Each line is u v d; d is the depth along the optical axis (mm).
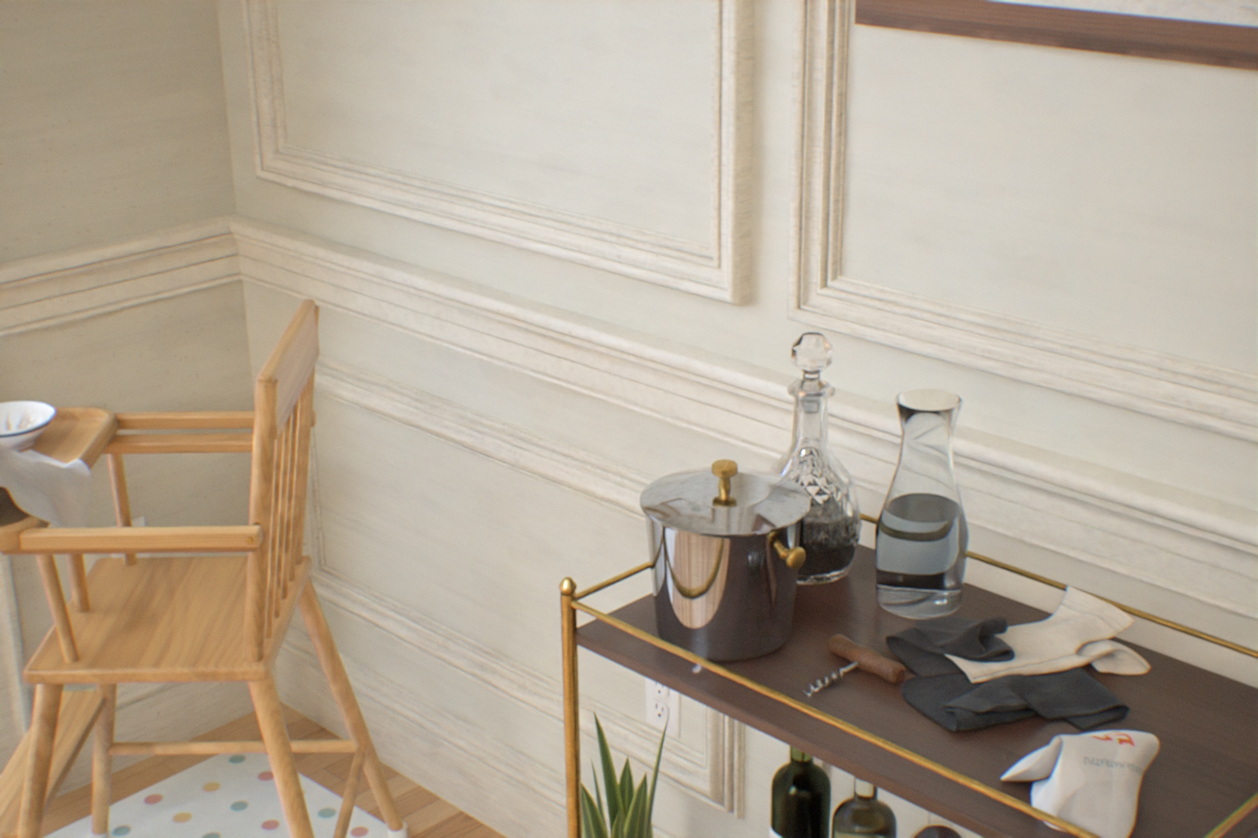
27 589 2971
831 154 2094
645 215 2361
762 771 2486
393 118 2696
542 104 2448
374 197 2751
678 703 2573
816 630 1932
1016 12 1860
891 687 1813
